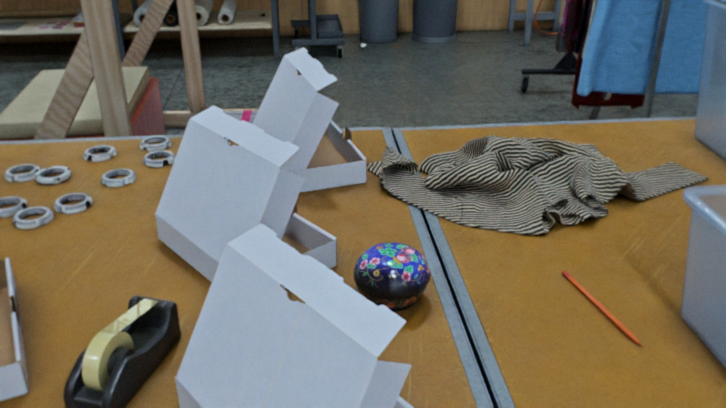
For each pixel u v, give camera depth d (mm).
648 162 1343
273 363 638
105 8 2314
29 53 5575
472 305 928
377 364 558
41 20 5501
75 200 1208
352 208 1177
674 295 946
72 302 937
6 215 1152
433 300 938
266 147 931
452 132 1487
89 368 738
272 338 645
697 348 846
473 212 1152
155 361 810
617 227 1115
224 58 5419
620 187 1174
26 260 1033
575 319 899
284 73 1329
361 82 4854
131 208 1181
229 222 939
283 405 619
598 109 3858
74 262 1028
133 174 1277
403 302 896
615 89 3184
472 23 6164
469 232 1103
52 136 2502
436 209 1163
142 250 1057
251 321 669
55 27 5276
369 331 579
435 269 1007
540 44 5761
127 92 3224
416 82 4849
